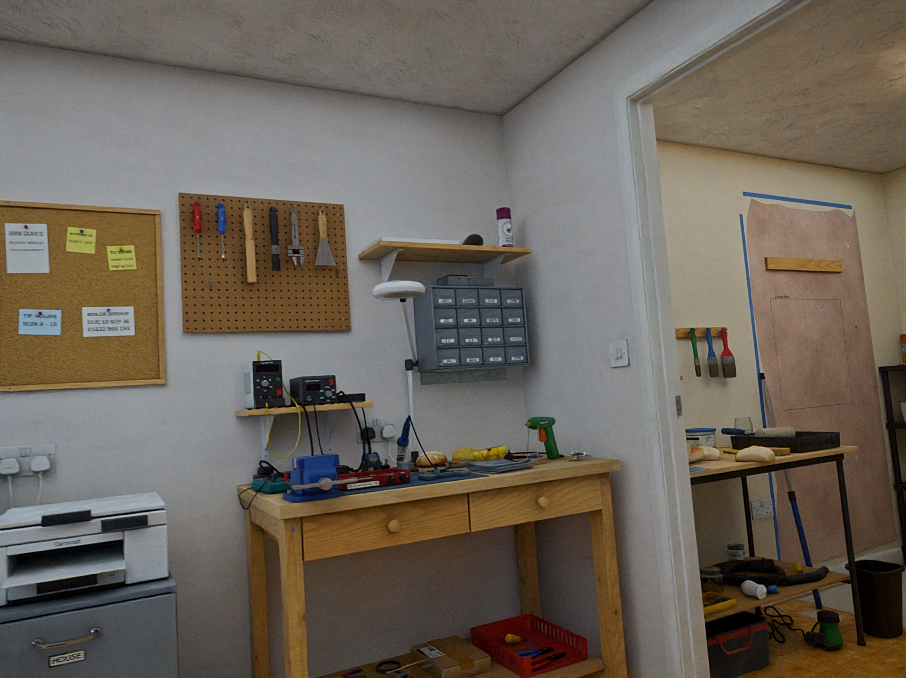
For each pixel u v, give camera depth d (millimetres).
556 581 2570
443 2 1997
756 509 3263
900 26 2327
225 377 2215
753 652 2523
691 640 2025
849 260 3836
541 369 2631
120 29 2016
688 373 3171
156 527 1652
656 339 2108
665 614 2053
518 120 2741
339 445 2364
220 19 2000
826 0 1672
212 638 2108
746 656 2507
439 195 2664
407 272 2562
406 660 2296
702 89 2721
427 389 2544
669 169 3268
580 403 2420
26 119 2037
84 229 2064
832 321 3702
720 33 1834
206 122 2281
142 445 2080
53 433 1976
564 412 2505
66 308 2019
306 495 1707
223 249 2190
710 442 2944
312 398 2107
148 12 1945
